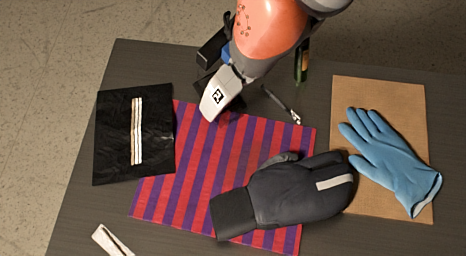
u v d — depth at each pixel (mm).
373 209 1150
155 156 1232
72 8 2918
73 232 1147
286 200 1124
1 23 2874
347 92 1316
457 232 1122
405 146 1216
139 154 1240
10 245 2205
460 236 1117
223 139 1255
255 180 1154
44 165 2401
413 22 2791
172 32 2803
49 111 2558
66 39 2799
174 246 1124
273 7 990
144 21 2851
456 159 1213
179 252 1116
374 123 1254
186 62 1387
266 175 1158
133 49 1416
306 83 1340
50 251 1126
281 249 1109
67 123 2518
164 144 1249
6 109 2571
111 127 1278
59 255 1121
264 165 1184
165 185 1195
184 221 1148
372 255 1101
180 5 2906
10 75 2682
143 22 2847
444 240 1113
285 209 1119
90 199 1187
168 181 1200
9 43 2796
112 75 1371
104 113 1305
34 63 2719
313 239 1123
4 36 2823
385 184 1170
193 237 1133
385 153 1205
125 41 1432
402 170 1182
